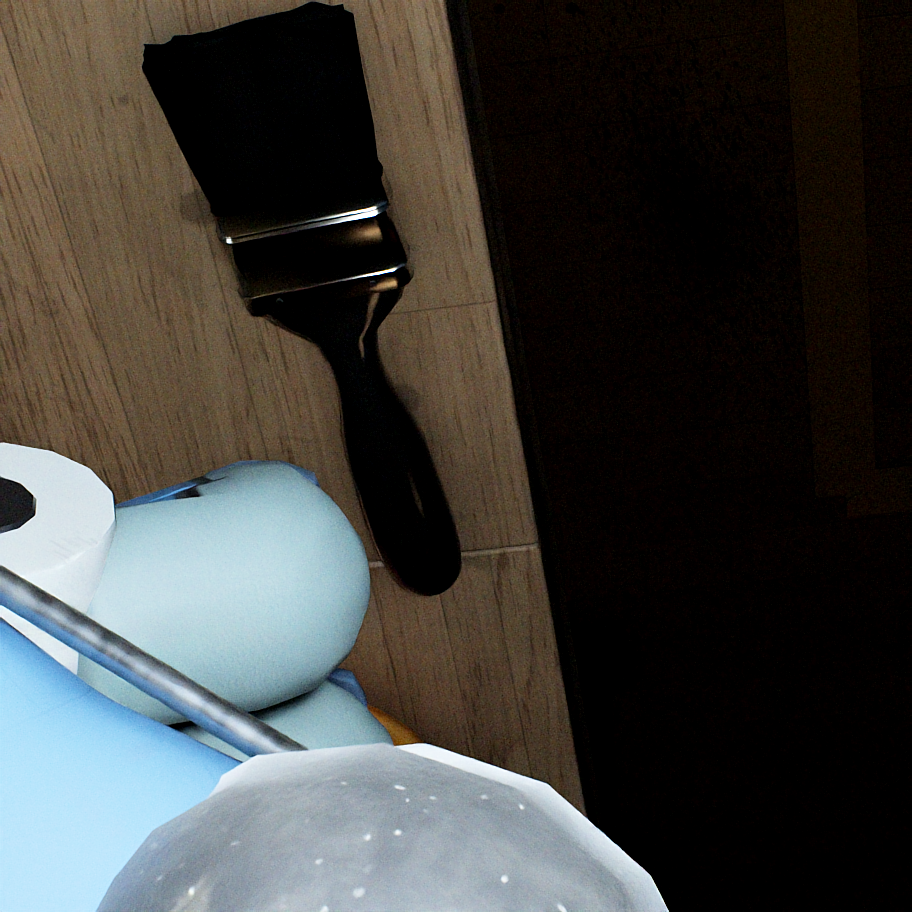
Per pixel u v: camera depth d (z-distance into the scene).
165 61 0.615
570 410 1.841
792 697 2.064
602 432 1.856
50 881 0.122
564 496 1.903
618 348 1.798
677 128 1.662
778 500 1.905
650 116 1.656
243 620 0.210
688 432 1.856
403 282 0.663
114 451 0.724
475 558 0.755
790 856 2.212
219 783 0.127
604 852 0.125
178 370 0.702
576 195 1.702
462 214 0.663
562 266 1.745
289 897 0.113
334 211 0.645
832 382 1.819
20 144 0.647
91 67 0.631
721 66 1.628
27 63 0.630
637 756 2.118
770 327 1.784
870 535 1.931
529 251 1.736
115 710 0.134
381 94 0.636
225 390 0.707
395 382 0.705
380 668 0.790
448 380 0.705
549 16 1.601
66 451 0.724
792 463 1.878
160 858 0.120
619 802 2.161
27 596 0.137
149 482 0.733
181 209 0.662
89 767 0.126
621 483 1.893
